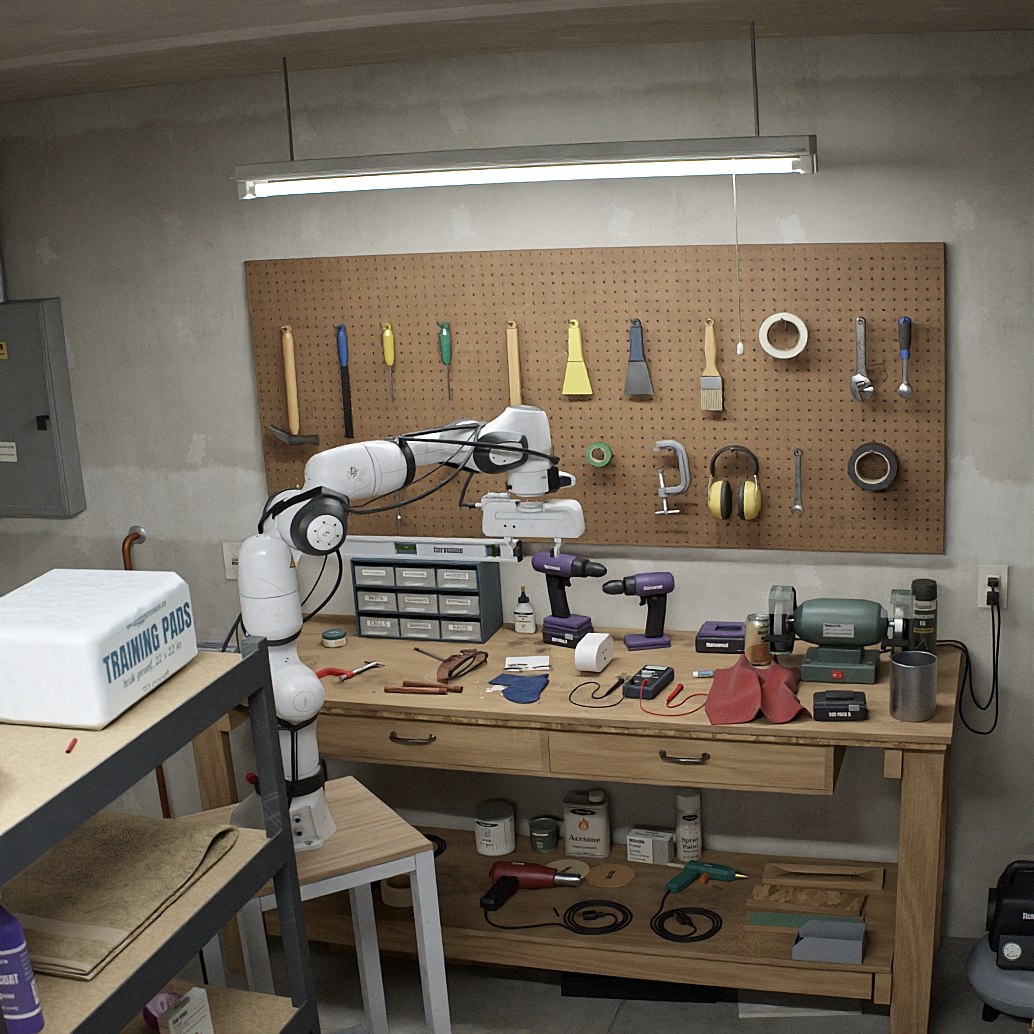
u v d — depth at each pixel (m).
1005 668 3.636
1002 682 3.648
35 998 1.742
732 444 3.660
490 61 3.593
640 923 3.603
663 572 3.715
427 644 3.861
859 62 3.339
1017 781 3.706
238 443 4.095
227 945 3.891
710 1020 3.587
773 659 3.480
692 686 3.467
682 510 3.746
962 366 3.466
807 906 3.595
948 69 3.284
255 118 3.815
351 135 3.752
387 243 3.805
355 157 3.125
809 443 3.603
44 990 1.849
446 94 3.650
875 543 3.622
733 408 3.635
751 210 3.512
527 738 3.429
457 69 3.623
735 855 3.920
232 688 2.104
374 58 3.457
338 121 3.751
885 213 3.421
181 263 3.994
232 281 3.964
